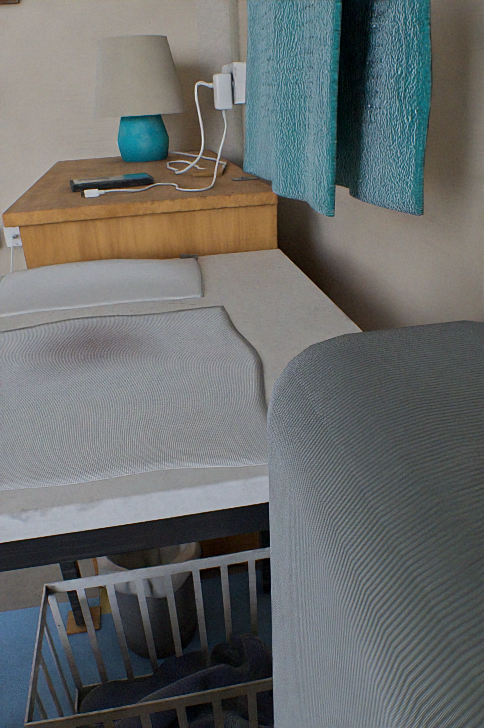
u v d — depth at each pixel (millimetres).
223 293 746
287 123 462
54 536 423
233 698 951
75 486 390
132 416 471
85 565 1322
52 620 1178
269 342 597
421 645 143
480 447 186
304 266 1284
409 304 787
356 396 228
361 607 171
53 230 899
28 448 433
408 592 155
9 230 1765
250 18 566
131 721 910
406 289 790
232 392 500
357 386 234
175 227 935
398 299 820
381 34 388
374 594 165
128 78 1308
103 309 712
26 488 389
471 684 127
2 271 1847
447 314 688
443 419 203
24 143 1692
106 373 546
